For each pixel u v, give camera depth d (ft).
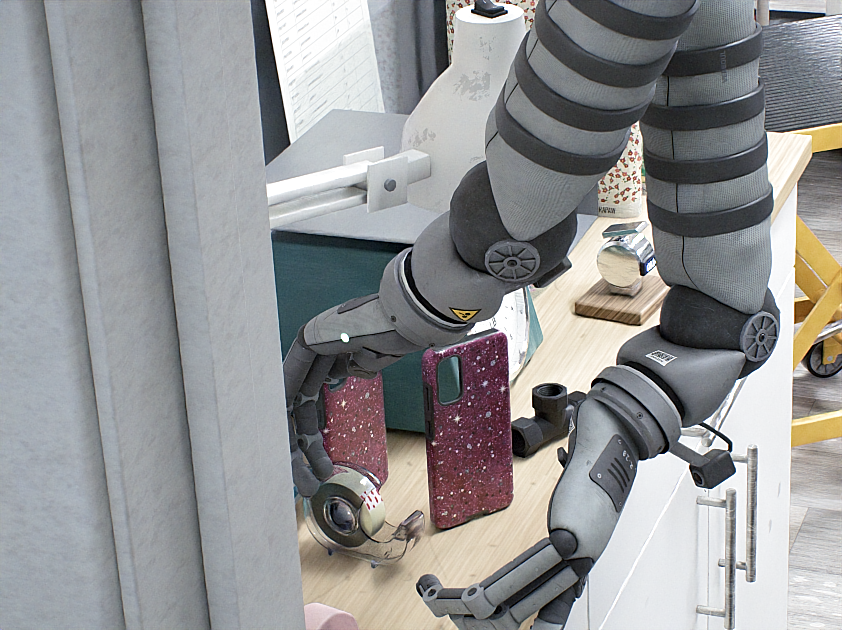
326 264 5.925
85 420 2.192
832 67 10.917
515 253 4.211
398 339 4.450
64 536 2.248
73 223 2.124
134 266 2.211
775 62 11.028
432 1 7.813
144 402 2.265
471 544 5.553
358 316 4.539
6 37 2.016
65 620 2.295
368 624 5.244
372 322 4.472
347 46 6.926
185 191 2.237
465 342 5.444
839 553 10.706
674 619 6.967
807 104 10.452
